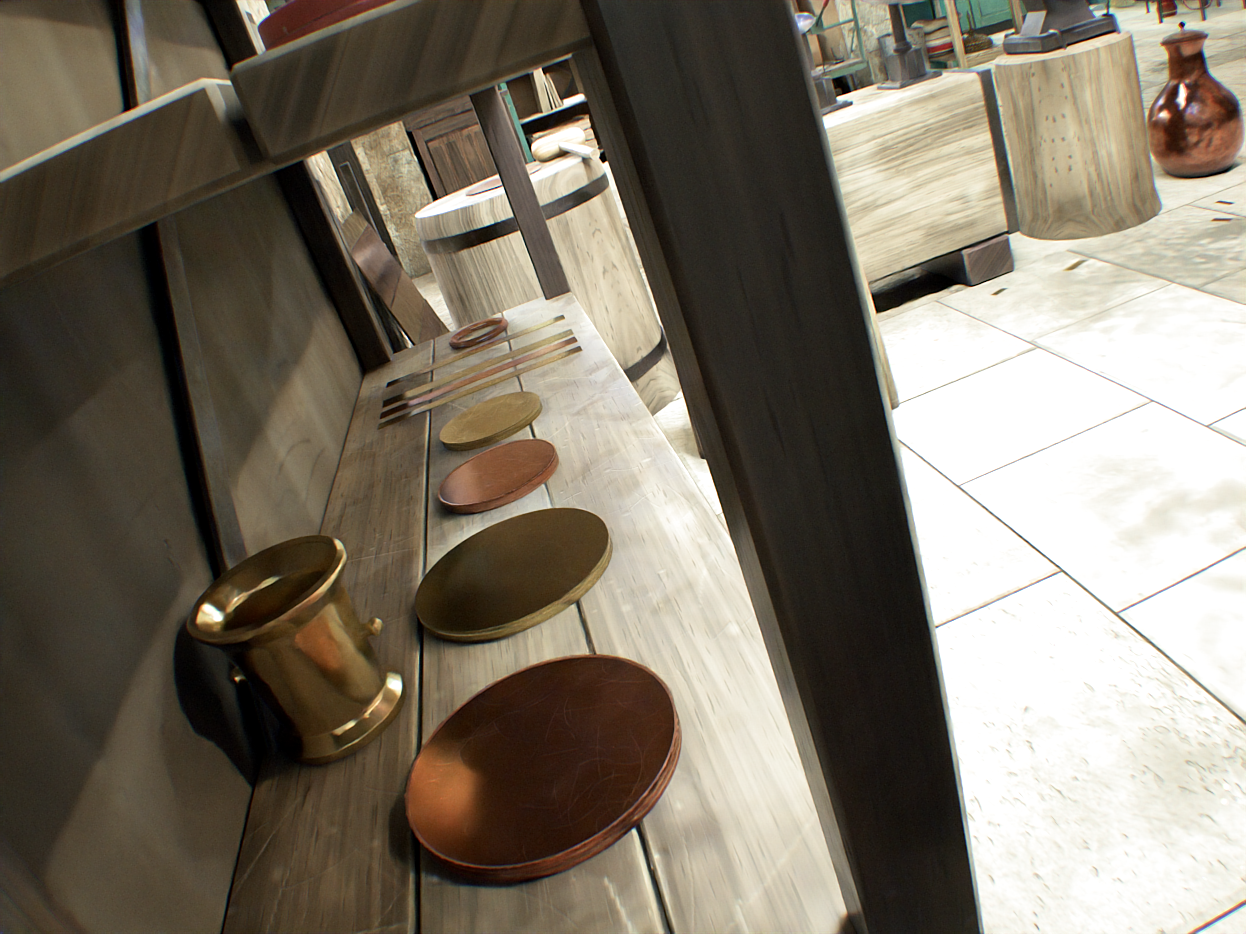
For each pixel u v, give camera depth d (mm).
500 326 1358
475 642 630
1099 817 862
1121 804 865
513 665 591
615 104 187
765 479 223
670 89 185
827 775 267
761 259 202
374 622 575
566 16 180
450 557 738
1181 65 2359
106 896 373
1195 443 1363
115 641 472
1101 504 1319
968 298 2213
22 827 340
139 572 528
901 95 2088
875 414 222
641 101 185
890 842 281
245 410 827
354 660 562
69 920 284
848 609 242
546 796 459
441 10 175
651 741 472
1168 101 2407
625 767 460
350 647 560
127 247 681
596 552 669
